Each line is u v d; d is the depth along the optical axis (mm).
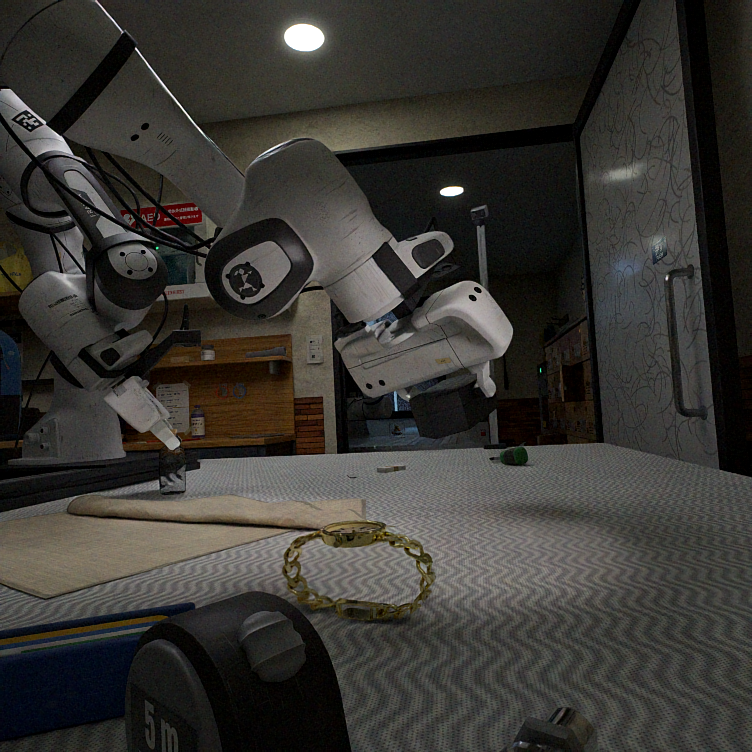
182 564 424
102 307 838
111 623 228
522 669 226
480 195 3446
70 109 469
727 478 725
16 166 836
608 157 1817
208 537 512
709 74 1150
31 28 440
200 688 121
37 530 594
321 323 2322
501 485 768
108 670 204
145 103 505
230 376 2333
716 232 1128
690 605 287
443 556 408
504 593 320
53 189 813
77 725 201
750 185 1169
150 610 238
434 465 1103
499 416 5467
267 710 118
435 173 3095
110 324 859
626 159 1641
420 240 533
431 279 5567
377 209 3593
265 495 789
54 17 444
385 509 622
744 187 1193
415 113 2324
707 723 182
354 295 530
